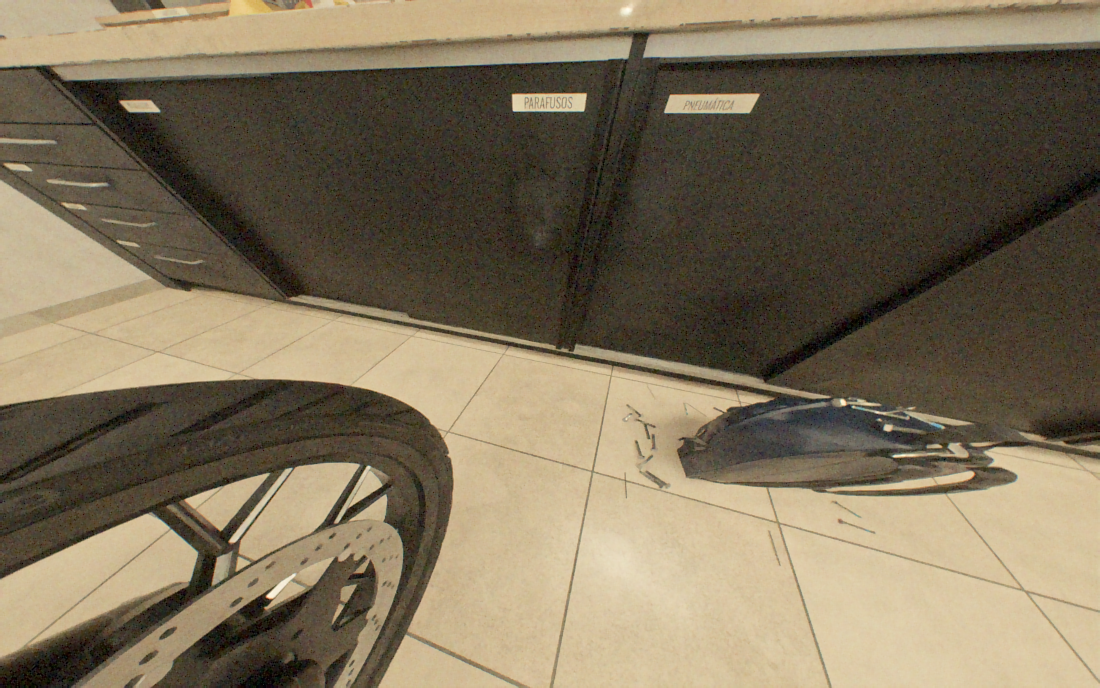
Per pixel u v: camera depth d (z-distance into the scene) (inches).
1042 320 16.75
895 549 20.46
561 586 18.44
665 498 23.09
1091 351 17.46
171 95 21.13
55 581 18.19
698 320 25.39
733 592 18.35
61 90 21.67
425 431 15.74
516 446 26.73
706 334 26.58
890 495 16.54
